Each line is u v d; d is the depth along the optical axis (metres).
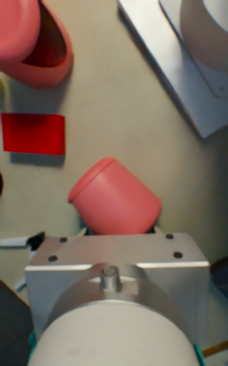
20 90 0.278
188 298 0.130
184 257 0.131
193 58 0.224
